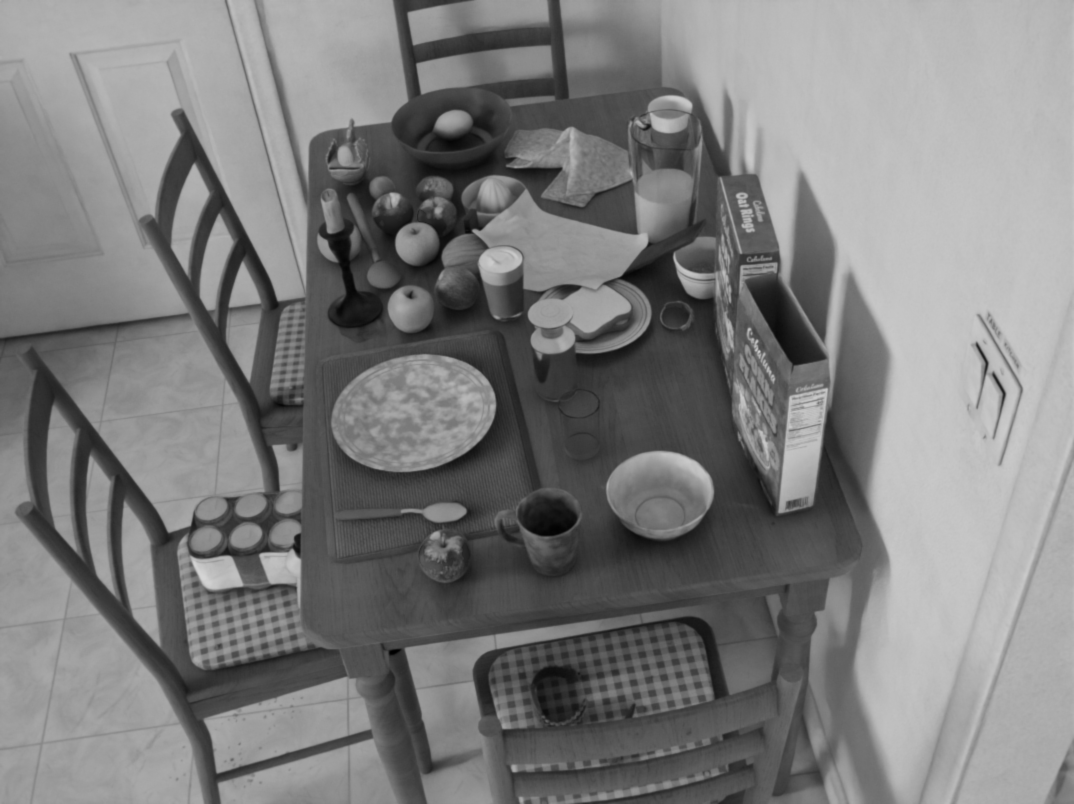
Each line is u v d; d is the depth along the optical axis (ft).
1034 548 3.989
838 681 6.911
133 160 9.879
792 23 5.997
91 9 8.966
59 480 9.731
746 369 5.727
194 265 7.443
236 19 9.120
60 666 8.479
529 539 5.446
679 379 6.491
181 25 9.134
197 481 9.615
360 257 7.432
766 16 6.460
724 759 4.993
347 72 9.562
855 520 6.113
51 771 7.909
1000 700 4.615
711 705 4.576
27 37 9.055
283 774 7.775
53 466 9.845
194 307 7.254
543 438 6.261
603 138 8.150
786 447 5.452
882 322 5.272
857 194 5.367
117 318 10.961
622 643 6.470
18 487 9.709
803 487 5.675
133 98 9.502
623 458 6.125
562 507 5.629
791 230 6.560
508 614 5.522
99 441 6.638
